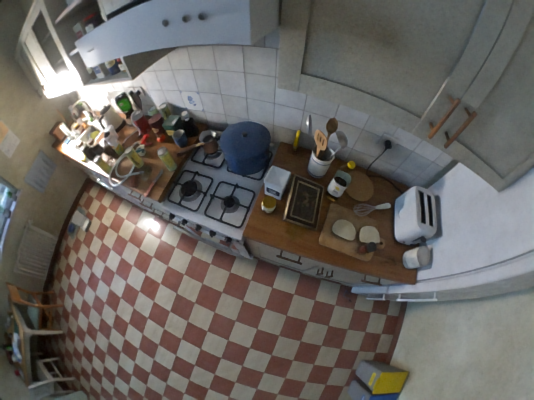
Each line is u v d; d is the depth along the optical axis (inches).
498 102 6.46
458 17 3.87
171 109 43.17
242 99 34.77
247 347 51.52
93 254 61.71
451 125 11.93
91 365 36.93
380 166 37.23
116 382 36.44
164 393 39.11
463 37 4.94
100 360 39.86
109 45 9.50
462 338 21.42
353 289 57.14
